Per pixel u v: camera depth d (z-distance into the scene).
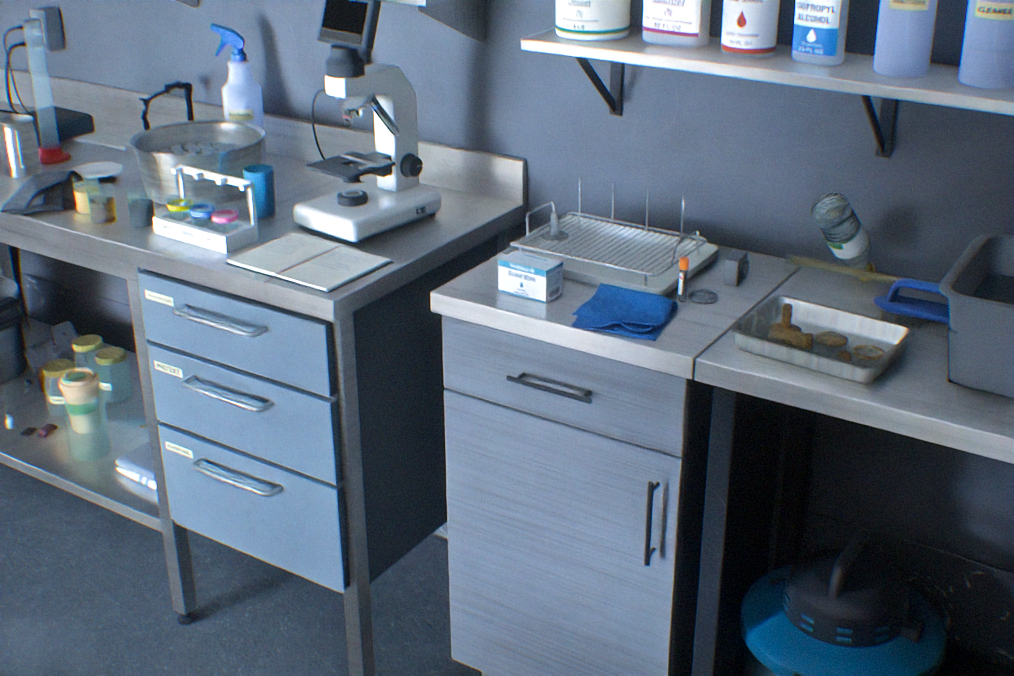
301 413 2.276
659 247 2.362
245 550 2.559
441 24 2.553
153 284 2.377
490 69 2.527
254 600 2.861
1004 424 1.735
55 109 3.099
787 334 1.933
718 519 2.053
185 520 2.595
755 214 2.322
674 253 2.172
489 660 2.453
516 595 2.347
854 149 2.174
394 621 2.790
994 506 2.267
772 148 2.257
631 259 2.201
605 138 2.439
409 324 2.379
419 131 2.682
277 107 2.882
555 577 2.276
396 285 2.266
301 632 2.755
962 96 1.846
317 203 2.432
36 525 3.144
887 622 2.101
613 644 2.257
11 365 3.287
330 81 2.323
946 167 2.098
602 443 2.106
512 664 2.421
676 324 2.050
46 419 3.109
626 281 2.209
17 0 3.252
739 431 2.003
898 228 2.182
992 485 2.254
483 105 2.568
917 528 2.369
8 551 3.039
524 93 2.503
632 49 2.140
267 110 2.902
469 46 2.535
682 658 2.253
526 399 2.163
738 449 2.019
